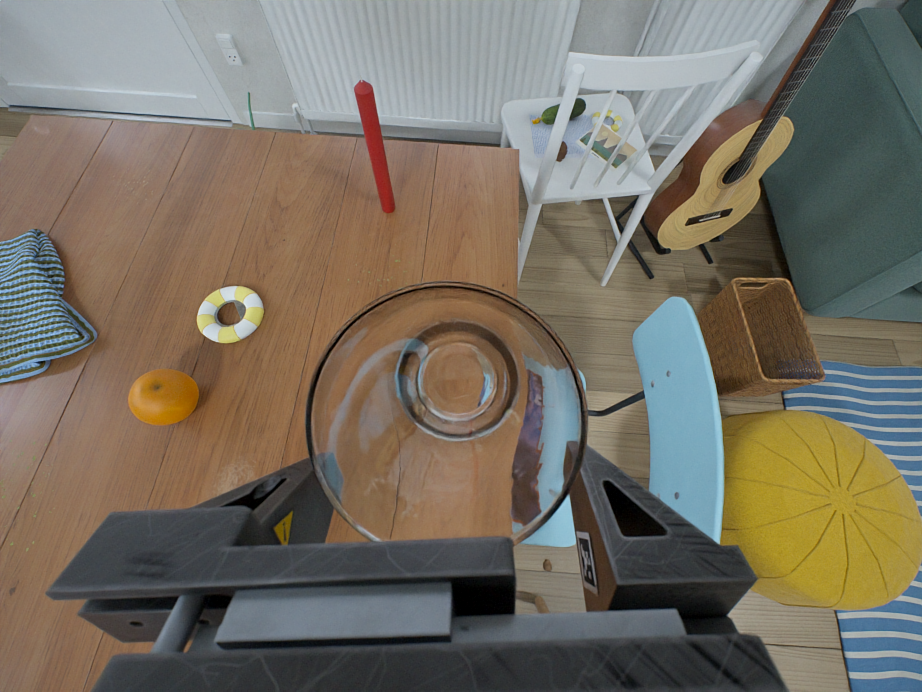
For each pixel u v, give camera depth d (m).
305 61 1.363
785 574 0.836
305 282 0.586
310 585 0.070
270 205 0.638
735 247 1.550
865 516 0.850
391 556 0.072
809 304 1.245
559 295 1.446
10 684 0.399
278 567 0.071
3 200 0.628
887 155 1.032
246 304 0.554
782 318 1.251
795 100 1.346
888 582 0.817
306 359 0.540
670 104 1.420
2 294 0.534
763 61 1.267
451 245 0.618
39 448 0.486
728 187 1.202
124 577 0.071
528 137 1.119
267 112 1.666
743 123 1.043
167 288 0.576
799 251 1.288
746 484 0.892
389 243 0.616
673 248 1.408
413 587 0.069
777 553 0.840
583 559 0.116
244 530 0.080
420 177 0.670
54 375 0.522
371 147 0.522
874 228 1.054
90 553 0.076
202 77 1.552
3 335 0.515
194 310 0.563
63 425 0.497
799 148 1.314
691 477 0.501
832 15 0.837
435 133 1.699
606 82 0.733
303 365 0.536
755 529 0.861
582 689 0.055
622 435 1.256
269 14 1.238
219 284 0.580
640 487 0.109
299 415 0.510
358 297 0.578
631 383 1.323
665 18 1.182
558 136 0.830
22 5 1.369
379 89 1.441
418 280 0.592
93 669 0.405
